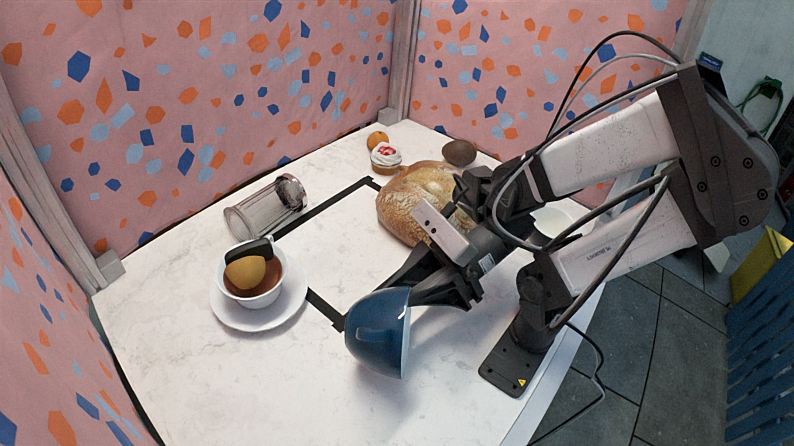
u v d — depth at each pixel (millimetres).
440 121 900
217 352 430
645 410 1155
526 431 387
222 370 412
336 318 493
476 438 379
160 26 395
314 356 446
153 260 528
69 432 155
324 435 370
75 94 344
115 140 432
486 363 446
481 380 438
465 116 848
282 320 461
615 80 563
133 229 525
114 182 459
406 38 776
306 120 739
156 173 521
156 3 370
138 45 385
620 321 1503
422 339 480
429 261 449
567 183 334
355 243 602
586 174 312
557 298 376
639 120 241
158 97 454
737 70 1894
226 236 587
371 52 788
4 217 234
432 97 871
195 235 581
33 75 281
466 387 430
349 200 683
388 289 400
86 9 300
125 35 363
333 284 536
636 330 1463
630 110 248
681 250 1833
